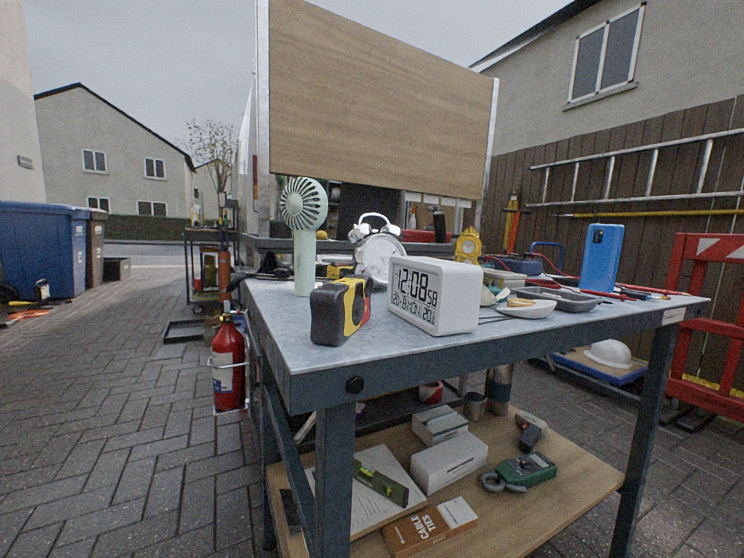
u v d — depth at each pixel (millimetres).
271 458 817
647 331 2101
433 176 1100
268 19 774
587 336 474
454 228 2883
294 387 253
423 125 1045
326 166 908
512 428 1028
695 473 1235
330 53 861
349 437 324
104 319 2747
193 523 921
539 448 936
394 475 776
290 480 494
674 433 1495
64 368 1817
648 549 915
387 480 708
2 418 1346
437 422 950
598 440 1411
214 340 1043
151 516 938
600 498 771
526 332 391
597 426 1520
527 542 642
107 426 1331
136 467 1118
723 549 926
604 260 711
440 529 638
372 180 987
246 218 2826
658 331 751
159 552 836
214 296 3196
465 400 1073
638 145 2115
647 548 918
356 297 350
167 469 1120
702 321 1538
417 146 1047
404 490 683
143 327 2586
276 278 653
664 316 609
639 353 2145
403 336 342
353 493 717
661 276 2026
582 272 726
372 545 619
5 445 1192
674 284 1628
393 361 299
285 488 721
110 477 1070
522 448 917
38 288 2896
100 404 1488
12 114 3633
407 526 641
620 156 2209
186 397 1583
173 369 1876
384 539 631
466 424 960
